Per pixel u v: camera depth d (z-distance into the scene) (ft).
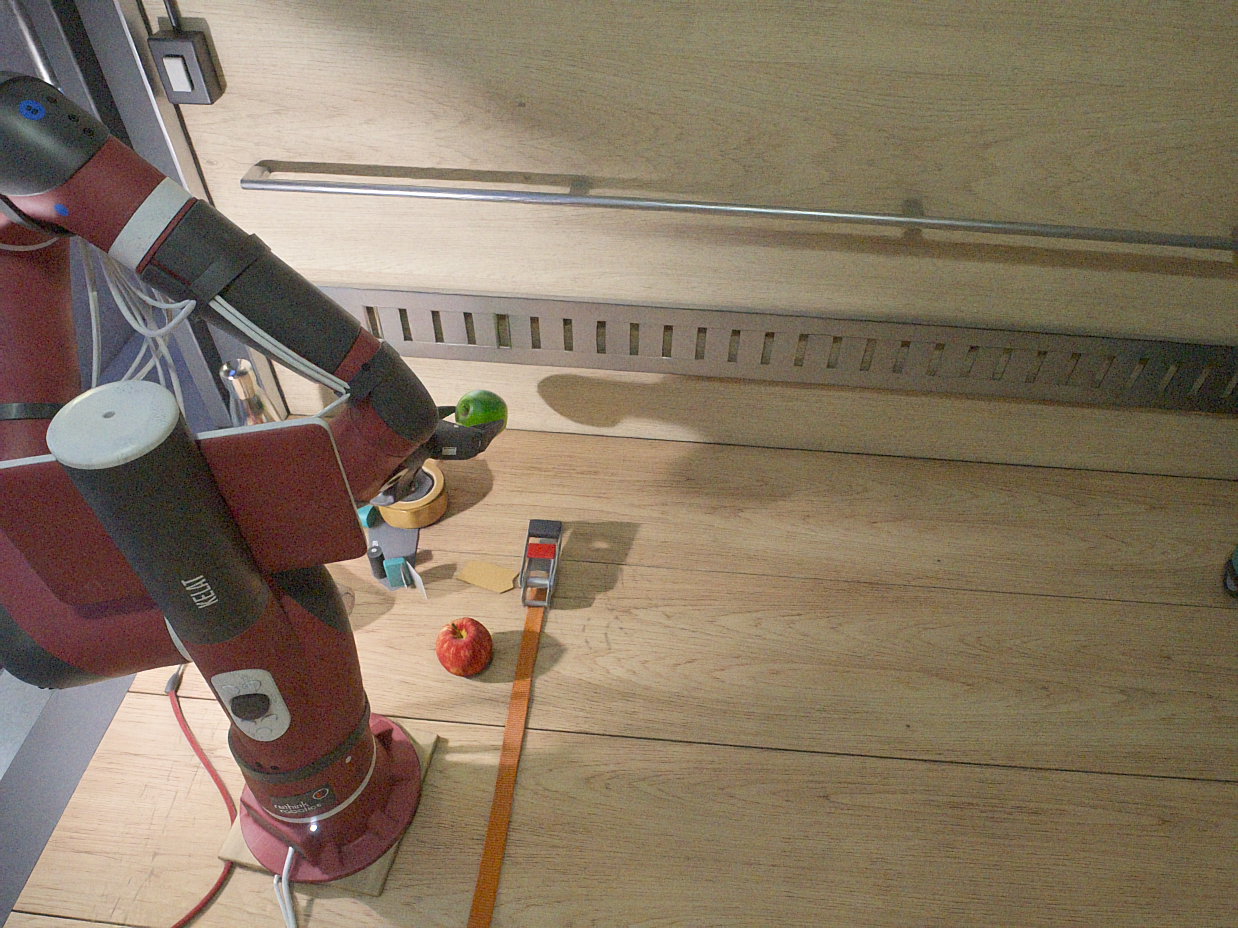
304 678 2.529
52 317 2.608
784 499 4.403
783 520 4.302
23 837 3.103
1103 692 3.641
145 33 3.245
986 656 3.760
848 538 4.227
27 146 2.139
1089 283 3.766
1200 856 3.149
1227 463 4.489
